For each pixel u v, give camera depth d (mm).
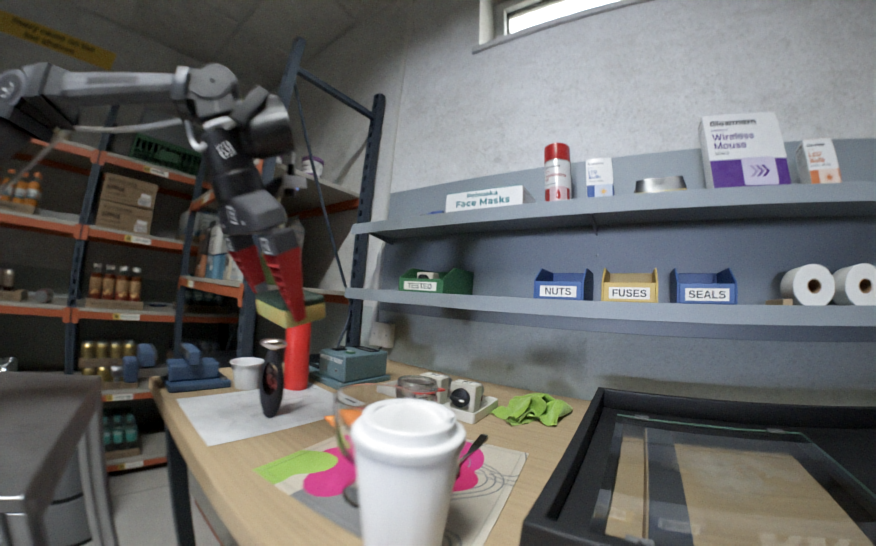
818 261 441
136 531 812
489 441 465
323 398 599
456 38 1113
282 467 327
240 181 323
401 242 1100
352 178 1344
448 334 954
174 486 513
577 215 669
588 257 737
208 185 1562
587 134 785
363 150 1330
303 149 1665
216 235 1253
